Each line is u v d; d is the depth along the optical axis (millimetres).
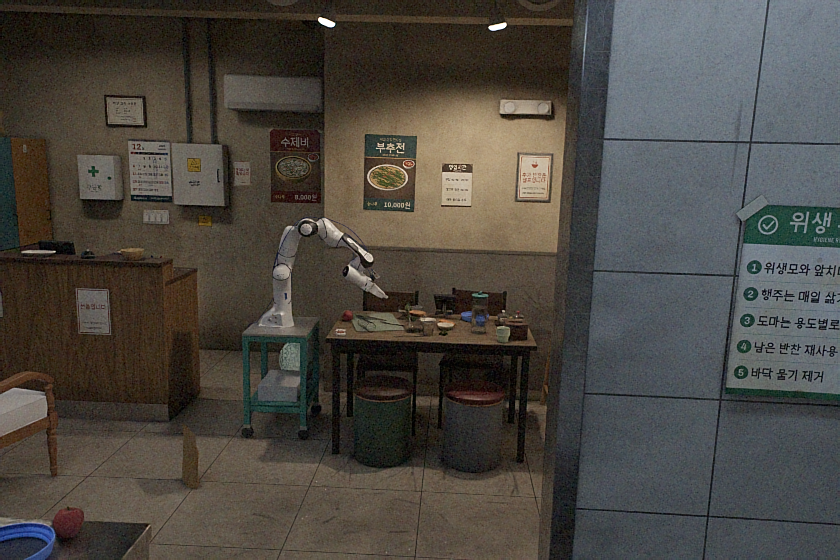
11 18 5676
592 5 1001
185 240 5946
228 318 6057
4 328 4438
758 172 1035
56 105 5787
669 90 1020
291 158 5768
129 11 4068
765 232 1050
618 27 1007
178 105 5736
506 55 4636
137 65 5693
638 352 1095
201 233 5927
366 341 3918
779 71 1008
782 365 1084
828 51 1000
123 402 4493
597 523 1153
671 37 1006
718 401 1104
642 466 1130
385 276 4955
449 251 4894
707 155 1034
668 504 1140
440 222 4866
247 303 6023
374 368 4307
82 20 5649
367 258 4257
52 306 4395
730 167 1036
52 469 3728
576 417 1117
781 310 1070
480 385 4013
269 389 4293
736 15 997
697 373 1097
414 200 4844
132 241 5971
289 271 4248
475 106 4707
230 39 5617
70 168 5880
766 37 1000
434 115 4732
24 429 3522
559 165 4752
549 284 4906
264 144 5760
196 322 4917
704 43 1006
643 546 1156
